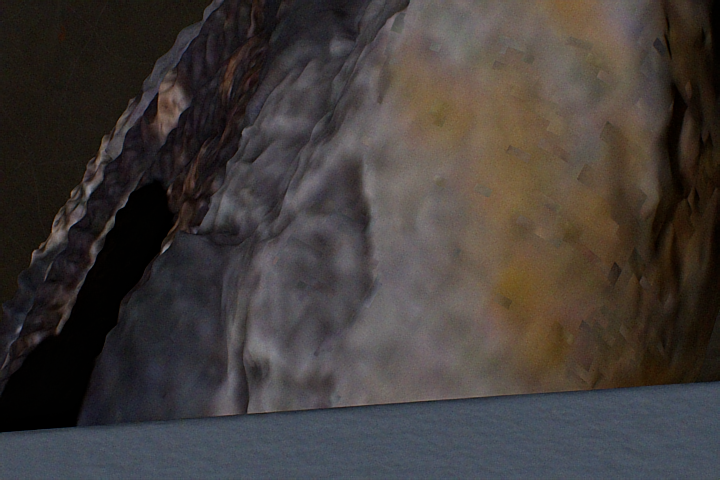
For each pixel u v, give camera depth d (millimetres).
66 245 147
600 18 89
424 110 88
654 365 93
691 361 99
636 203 89
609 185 88
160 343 92
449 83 88
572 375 87
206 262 93
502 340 85
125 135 143
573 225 87
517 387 85
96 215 139
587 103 88
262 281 87
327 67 99
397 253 85
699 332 99
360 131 88
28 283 147
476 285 85
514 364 85
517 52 89
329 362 84
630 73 88
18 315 144
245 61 119
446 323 84
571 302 87
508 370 85
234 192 96
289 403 84
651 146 89
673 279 94
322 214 87
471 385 84
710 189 96
